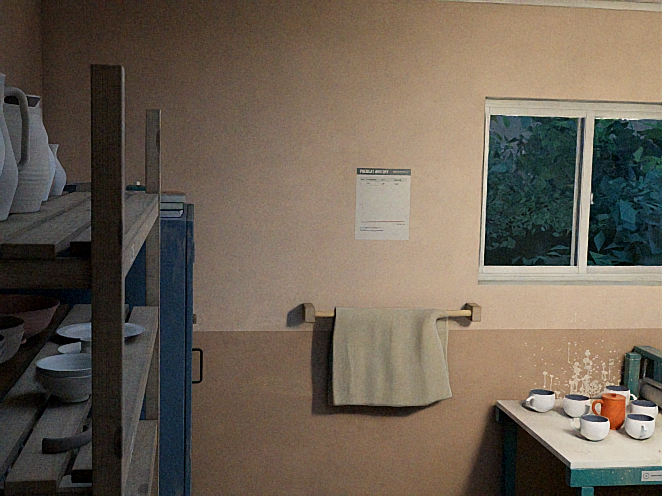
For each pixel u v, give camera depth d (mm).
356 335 3423
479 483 3676
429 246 3539
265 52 3363
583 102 3704
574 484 2893
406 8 3426
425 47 3453
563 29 3529
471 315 3507
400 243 3519
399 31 3431
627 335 3707
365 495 3607
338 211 3469
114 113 1090
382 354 3448
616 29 3562
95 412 1124
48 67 3251
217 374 3464
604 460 2914
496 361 3632
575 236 3813
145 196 2196
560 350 3669
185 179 3367
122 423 1134
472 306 3500
